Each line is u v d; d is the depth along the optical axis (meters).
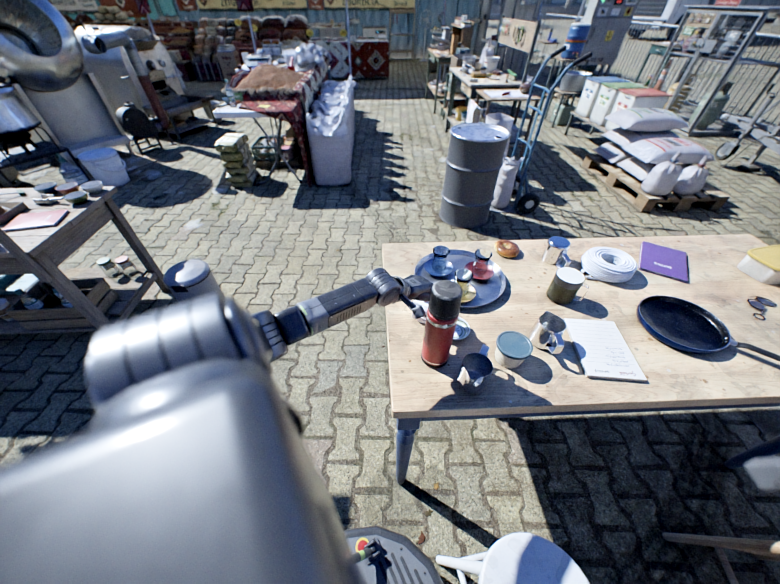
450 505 1.284
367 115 5.512
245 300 2.156
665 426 1.517
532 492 1.316
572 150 4.236
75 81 3.400
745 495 1.309
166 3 9.319
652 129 3.195
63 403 1.612
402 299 0.714
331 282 2.290
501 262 1.185
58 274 1.452
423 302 0.925
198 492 0.110
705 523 1.238
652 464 1.397
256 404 0.137
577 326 0.939
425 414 0.776
